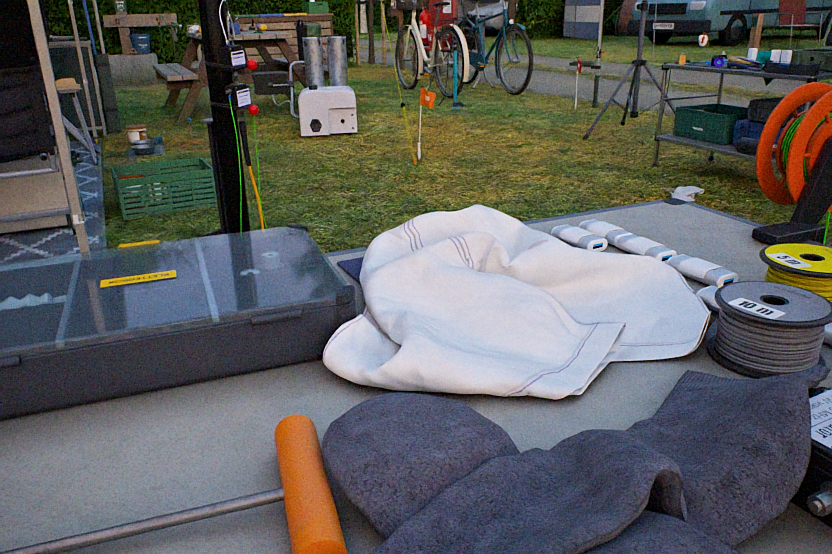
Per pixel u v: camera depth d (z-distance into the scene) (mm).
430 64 7527
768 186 717
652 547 253
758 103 3503
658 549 252
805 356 422
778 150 707
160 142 5320
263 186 3890
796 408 315
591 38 17966
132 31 9814
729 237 681
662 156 4401
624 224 729
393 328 466
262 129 5741
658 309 515
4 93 2372
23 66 2323
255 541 308
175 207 3478
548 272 527
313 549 278
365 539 307
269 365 450
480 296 490
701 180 3788
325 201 3586
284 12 10828
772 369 425
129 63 9483
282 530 314
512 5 17770
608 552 249
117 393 420
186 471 356
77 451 375
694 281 578
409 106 6763
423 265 520
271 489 341
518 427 385
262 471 354
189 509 312
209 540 309
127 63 9473
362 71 10748
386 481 310
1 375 393
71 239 3080
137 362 418
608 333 458
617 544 256
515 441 373
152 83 9682
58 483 349
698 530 294
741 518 296
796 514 315
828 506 292
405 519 300
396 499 305
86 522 322
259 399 420
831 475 302
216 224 3237
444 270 509
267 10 10677
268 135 5467
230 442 379
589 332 470
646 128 5387
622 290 550
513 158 4469
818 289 490
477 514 292
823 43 3501
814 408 333
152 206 3396
